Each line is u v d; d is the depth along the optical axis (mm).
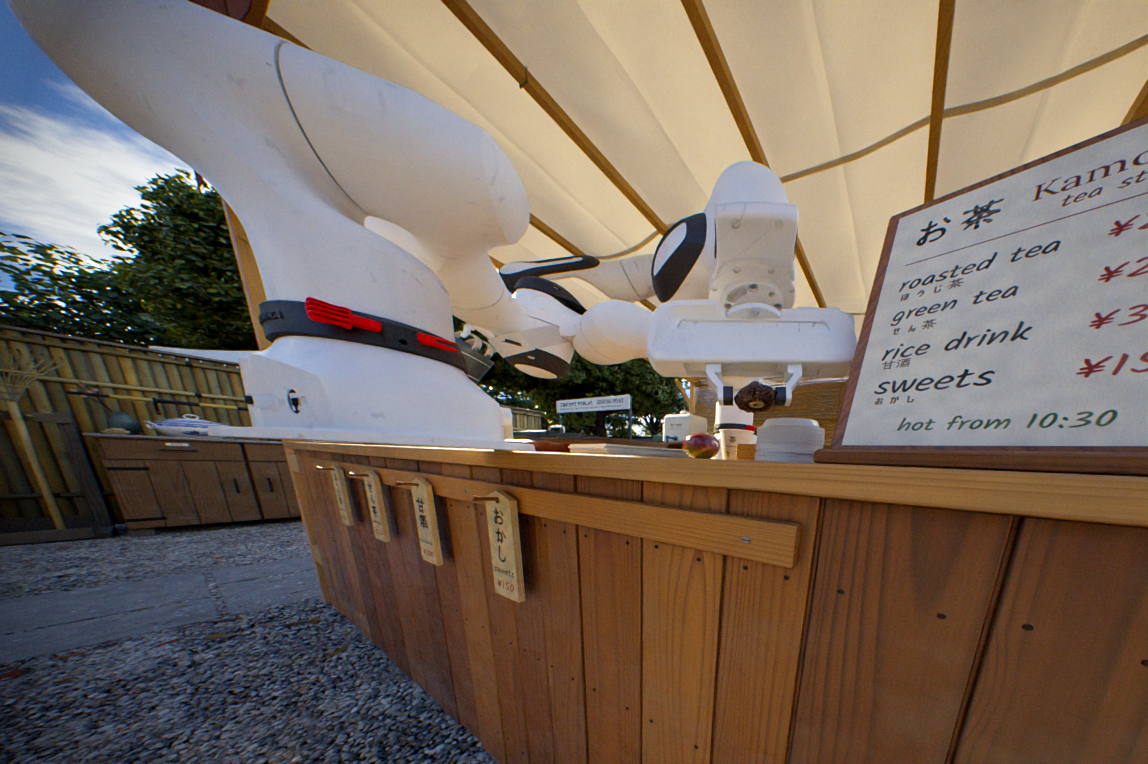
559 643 420
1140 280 172
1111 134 192
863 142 866
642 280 802
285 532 2183
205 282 9521
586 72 749
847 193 1023
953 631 192
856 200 1046
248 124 210
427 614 658
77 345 1907
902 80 734
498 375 16785
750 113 829
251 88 205
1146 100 655
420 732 694
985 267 217
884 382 241
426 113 237
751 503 245
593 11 643
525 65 761
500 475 425
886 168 939
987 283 214
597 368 14939
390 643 847
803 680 249
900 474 176
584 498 324
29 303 12844
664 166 966
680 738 335
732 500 253
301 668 875
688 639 304
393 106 228
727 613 275
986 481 158
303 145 227
